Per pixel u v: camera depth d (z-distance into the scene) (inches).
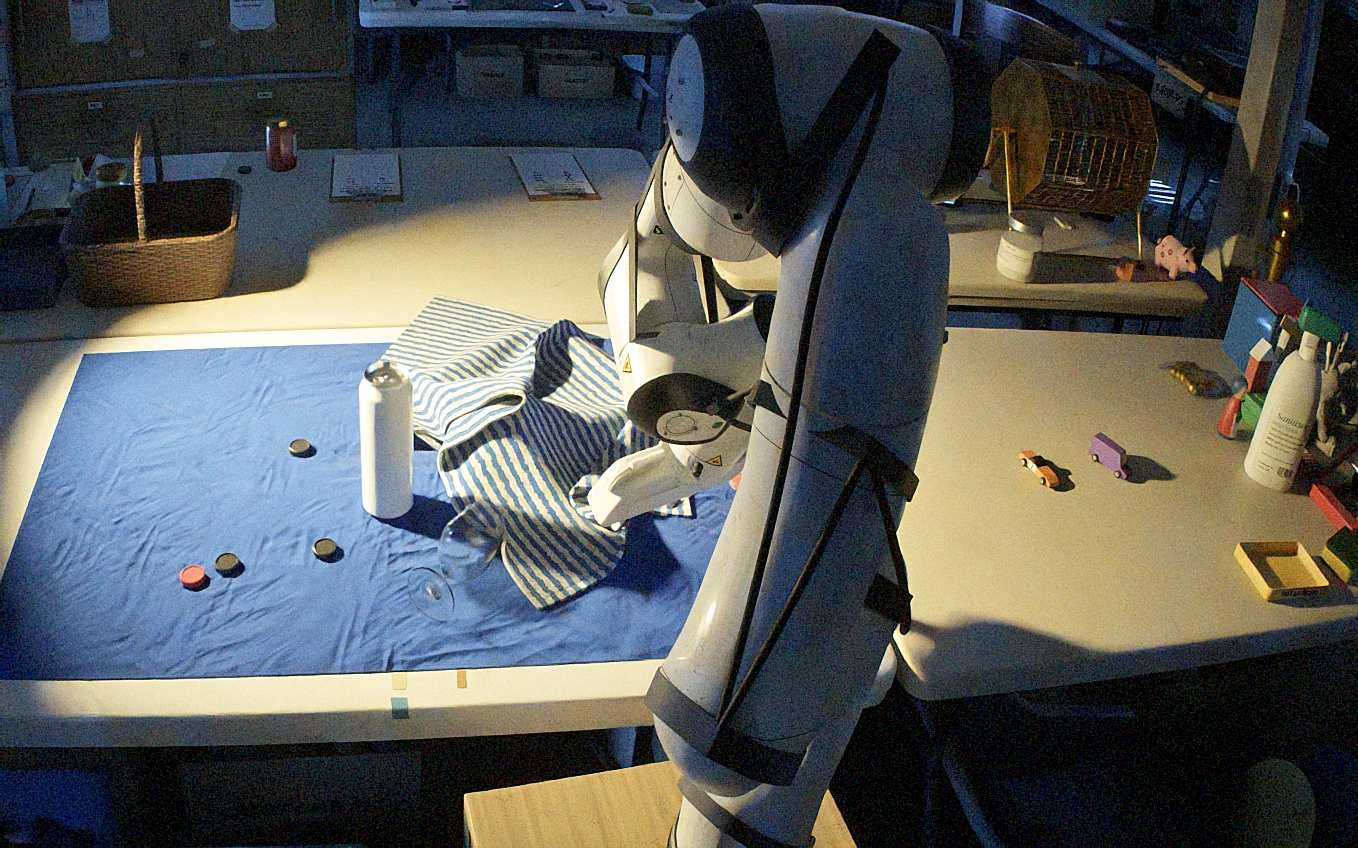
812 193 23.78
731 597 27.16
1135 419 64.38
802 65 23.42
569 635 48.03
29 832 64.86
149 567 50.46
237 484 55.61
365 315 69.81
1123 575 52.17
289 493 55.18
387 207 83.26
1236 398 62.09
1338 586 51.65
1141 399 66.44
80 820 68.55
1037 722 75.26
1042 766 78.08
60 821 68.48
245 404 61.35
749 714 26.28
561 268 75.95
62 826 68.72
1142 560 53.17
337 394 62.40
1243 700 80.15
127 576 49.91
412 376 60.85
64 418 59.84
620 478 43.77
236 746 77.16
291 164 88.55
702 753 26.25
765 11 24.15
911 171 24.68
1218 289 89.12
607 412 59.88
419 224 80.93
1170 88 149.36
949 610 49.91
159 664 45.71
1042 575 52.05
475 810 42.56
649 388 38.70
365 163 90.01
